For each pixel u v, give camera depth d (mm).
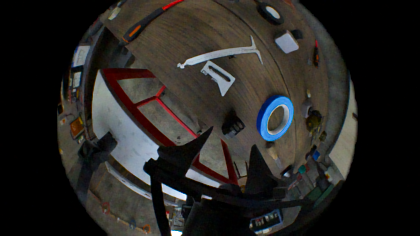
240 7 61
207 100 160
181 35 103
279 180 60
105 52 324
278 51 107
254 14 67
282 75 135
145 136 165
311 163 505
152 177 56
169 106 1075
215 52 120
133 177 1506
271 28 79
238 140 204
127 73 198
